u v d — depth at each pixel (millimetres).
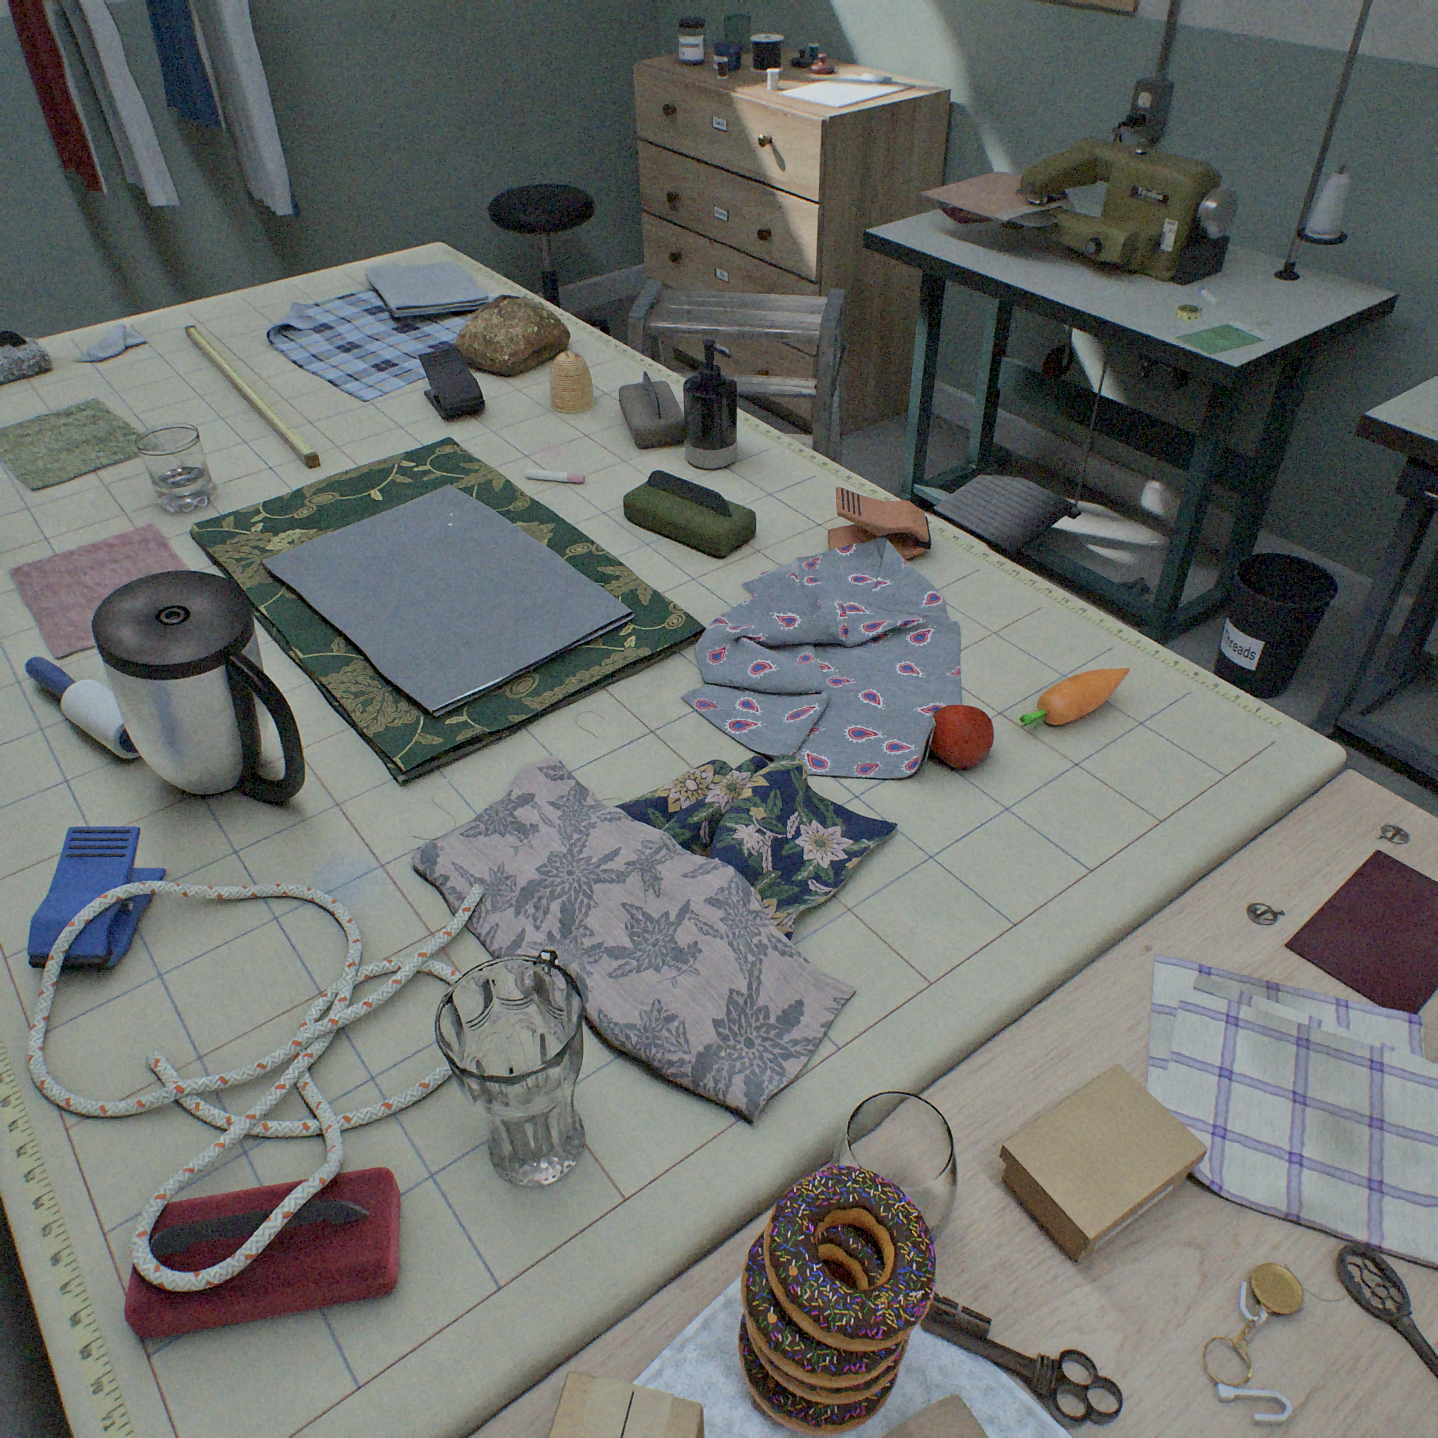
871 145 3088
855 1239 727
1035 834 1096
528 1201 833
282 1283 754
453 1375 745
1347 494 2743
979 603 1384
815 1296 663
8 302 3303
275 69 3410
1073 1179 807
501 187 4008
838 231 3170
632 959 972
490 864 1076
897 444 3556
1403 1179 848
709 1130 872
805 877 1058
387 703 1238
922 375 2997
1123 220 2509
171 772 1089
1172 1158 817
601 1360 769
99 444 1734
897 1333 665
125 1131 881
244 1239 775
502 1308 777
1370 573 2776
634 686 1278
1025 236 2715
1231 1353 765
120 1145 872
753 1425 734
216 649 1009
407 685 1239
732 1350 769
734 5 3716
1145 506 3203
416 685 1239
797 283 3280
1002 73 3032
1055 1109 848
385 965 982
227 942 1017
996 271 2547
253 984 982
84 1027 953
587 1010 933
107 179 3296
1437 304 2423
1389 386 2567
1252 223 2665
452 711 1226
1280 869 1084
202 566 1480
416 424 1773
